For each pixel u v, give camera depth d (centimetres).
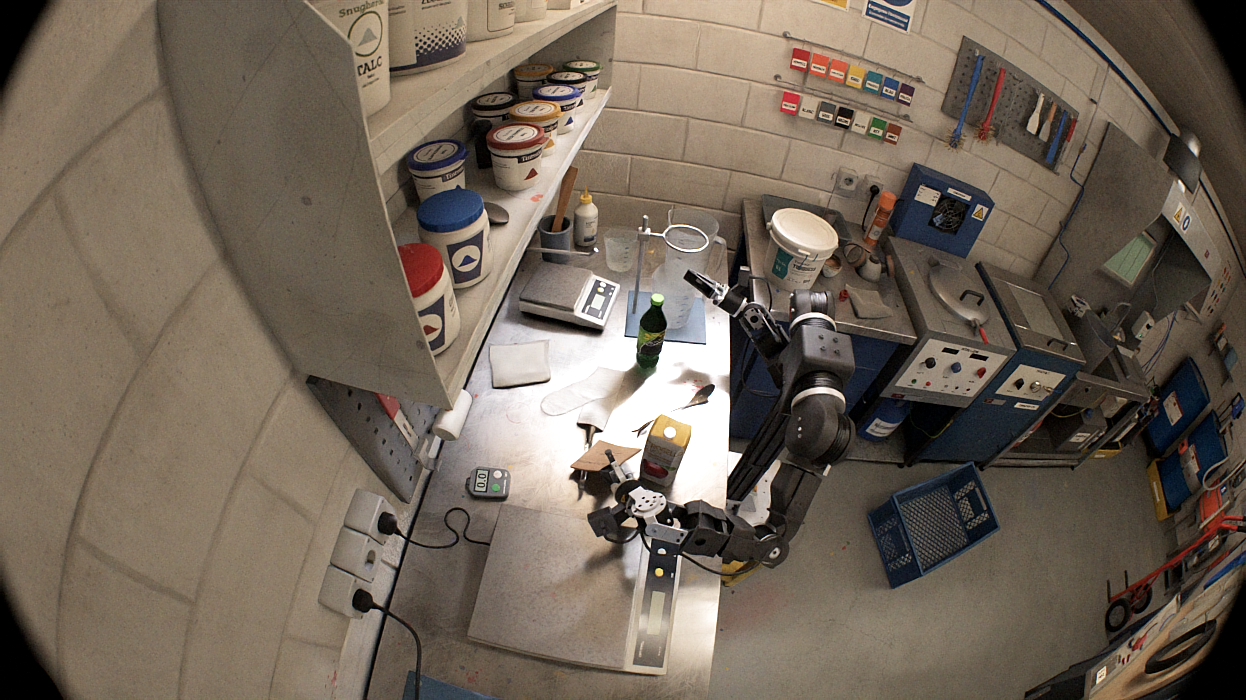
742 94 146.0
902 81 124.8
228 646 28.6
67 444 12.4
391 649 65.2
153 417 24.3
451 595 75.3
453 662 65.9
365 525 61.0
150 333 23.8
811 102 138.2
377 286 34.1
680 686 66.3
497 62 39.7
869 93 132.9
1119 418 193.8
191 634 23.2
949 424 162.7
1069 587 132.2
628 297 132.1
